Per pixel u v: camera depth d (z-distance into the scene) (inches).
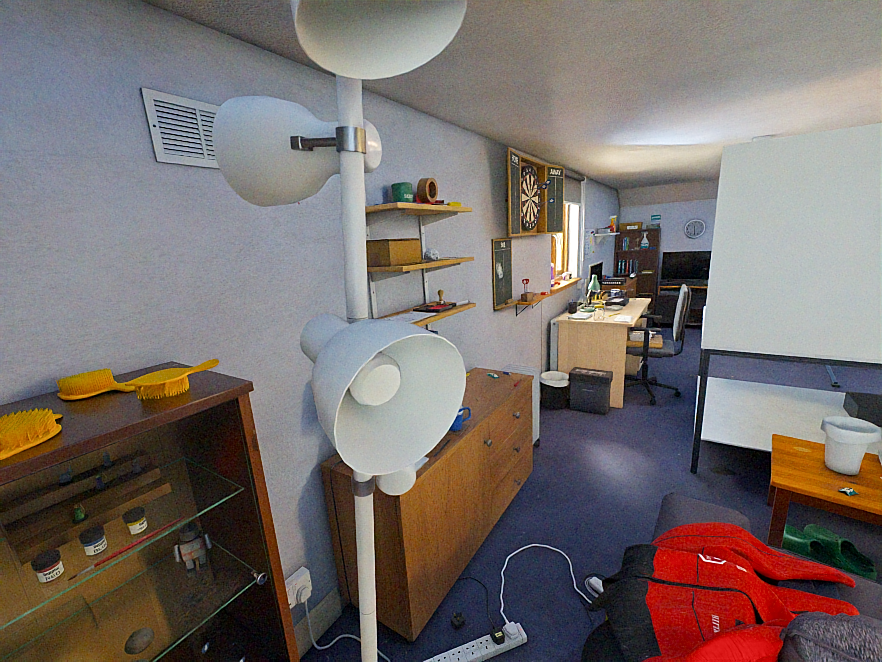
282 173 17.72
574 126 86.66
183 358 41.03
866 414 93.67
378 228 64.00
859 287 71.09
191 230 40.64
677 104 75.21
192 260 40.96
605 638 36.62
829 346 75.18
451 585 63.09
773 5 42.45
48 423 23.71
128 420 25.61
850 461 65.61
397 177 66.85
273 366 49.98
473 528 68.23
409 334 11.66
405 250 59.92
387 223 65.72
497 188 99.02
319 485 58.06
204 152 40.83
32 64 30.26
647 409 128.92
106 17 33.65
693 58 54.80
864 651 25.21
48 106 31.18
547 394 132.13
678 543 46.47
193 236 40.85
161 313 38.99
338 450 11.40
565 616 61.11
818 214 71.77
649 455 102.88
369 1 13.43
